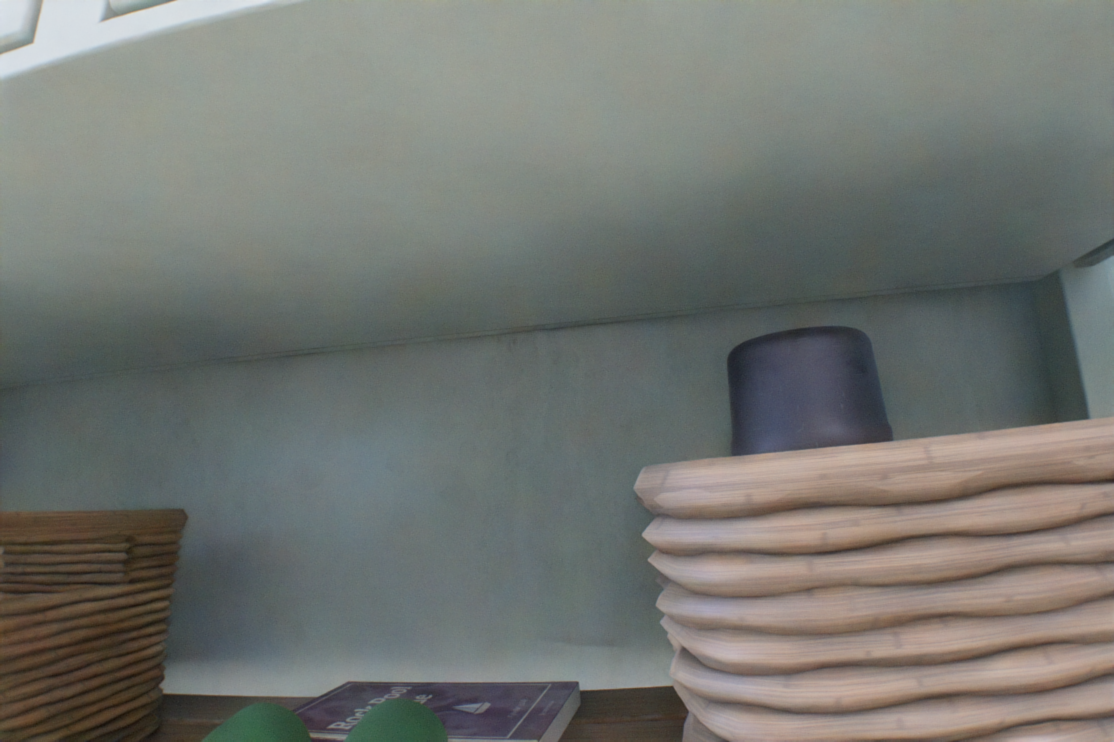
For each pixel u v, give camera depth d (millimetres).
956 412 593
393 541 633
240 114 243
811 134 292
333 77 227
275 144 266
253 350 599
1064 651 192
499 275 449
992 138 301
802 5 208
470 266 428
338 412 662
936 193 364
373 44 212
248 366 683
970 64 241
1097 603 192
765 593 212
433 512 633
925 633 198
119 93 219
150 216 316
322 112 248
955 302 611
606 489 618
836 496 205
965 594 197
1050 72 246
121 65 205
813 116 277
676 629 250
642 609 596
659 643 589
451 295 485
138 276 393
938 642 194
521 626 605
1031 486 198
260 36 202
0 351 525
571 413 635
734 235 409
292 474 656
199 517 660
